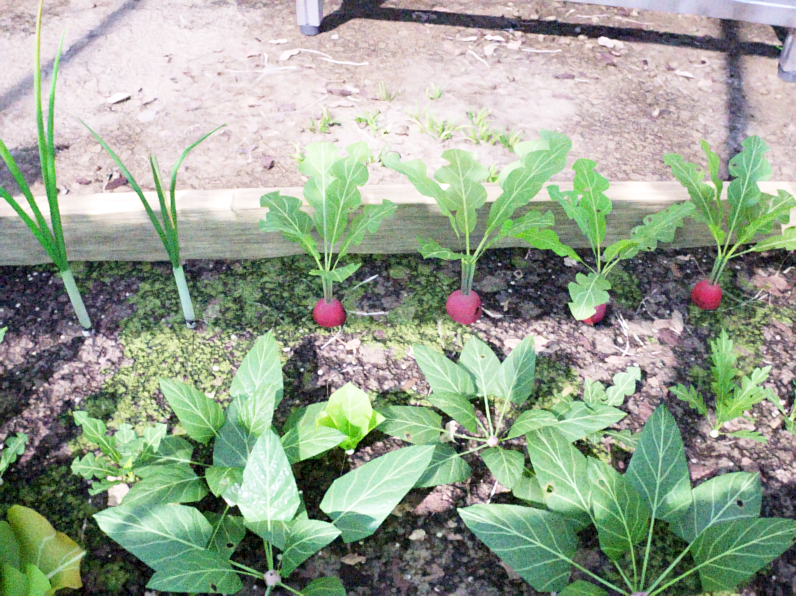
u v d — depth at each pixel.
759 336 0.617
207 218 0.634
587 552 0.476
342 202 0.564
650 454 0.462
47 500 0.491
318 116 1.142
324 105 1.165
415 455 0.461
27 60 1.281
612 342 0.610
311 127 1.109
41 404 0.543
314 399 0.557
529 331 0.611
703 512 0.464
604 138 1.135
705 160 1.102
